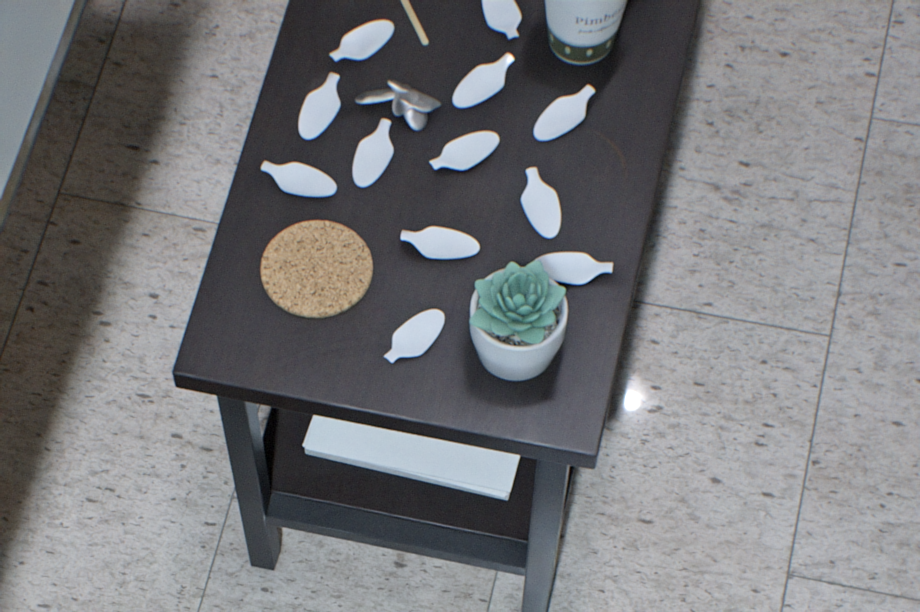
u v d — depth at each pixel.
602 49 1.832
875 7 2.422
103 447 2.212
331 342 1.736
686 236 2.301
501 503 2.013
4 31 1.355
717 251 2.291
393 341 1.726
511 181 1.798
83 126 2.387
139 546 2.161
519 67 1.848
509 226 1.778
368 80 1.847
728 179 2.330
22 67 1.402
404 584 2.134
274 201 1.796
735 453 2.187
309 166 1.810
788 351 2.236
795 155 2.341
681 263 2.286
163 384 2.242
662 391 2.221
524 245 1.770
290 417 2.060
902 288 2.264
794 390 2.216
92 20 2.449
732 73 2.390
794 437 2.192
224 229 1.786
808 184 2.324
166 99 2.399
